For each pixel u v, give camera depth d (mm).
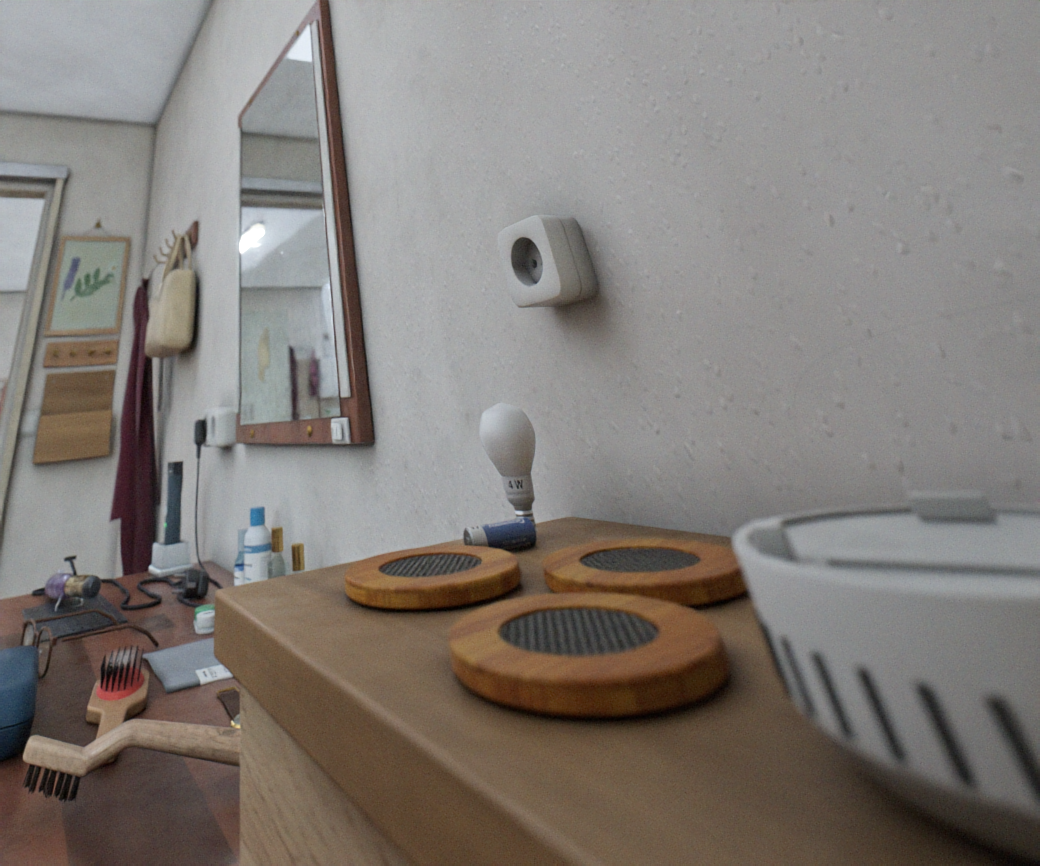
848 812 133
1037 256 275
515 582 306
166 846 398
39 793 472
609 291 477
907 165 322
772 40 396
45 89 2834
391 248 792
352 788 205
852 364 329
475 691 200
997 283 284
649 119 470
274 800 281
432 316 684
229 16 2002
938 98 315
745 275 387
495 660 201
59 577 1011
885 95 336
